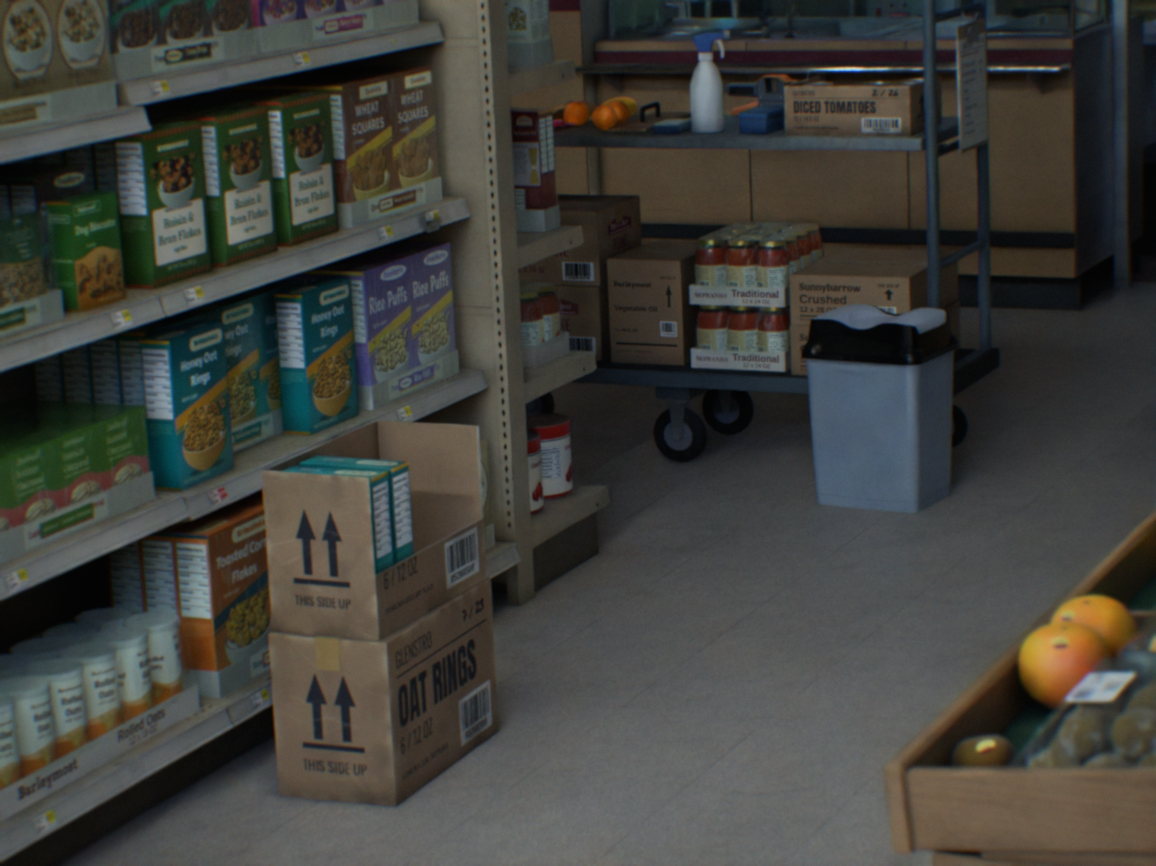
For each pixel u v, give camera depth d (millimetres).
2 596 4926
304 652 5354
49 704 5052
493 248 6452
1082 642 3302
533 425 6937
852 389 7274
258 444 5865
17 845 4905
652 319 7895
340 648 5322
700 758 5541
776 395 8717
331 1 6035
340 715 5353
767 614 6464
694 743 5628
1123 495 7357
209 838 5239
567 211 7948
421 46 6424
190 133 5502
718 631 6353
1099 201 9969
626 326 7932
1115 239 10153
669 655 6196
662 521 7310
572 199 8159
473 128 6416
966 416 8322
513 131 6761
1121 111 10050
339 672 5334
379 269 6144
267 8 5811
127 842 5238
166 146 5433
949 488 7427
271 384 5925
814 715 5761
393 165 6223
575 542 6908
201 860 5133
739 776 5432
